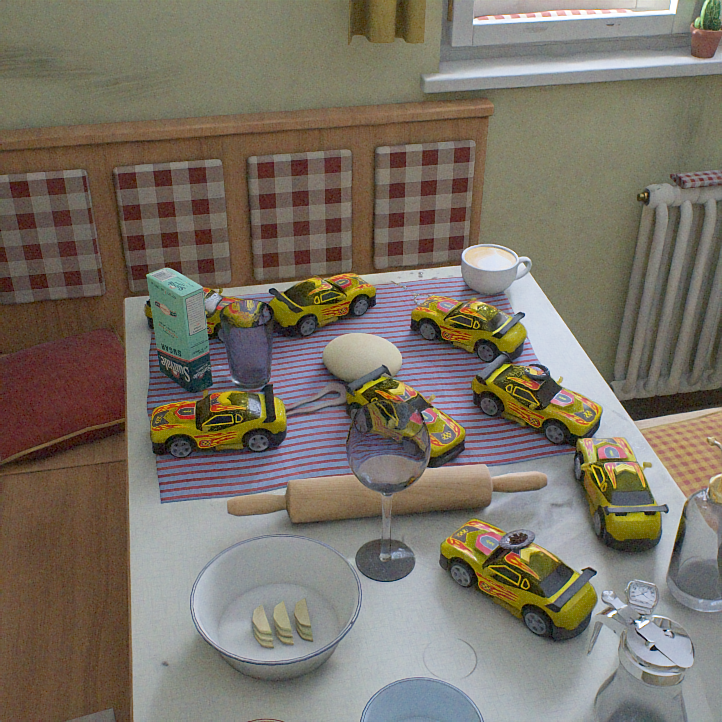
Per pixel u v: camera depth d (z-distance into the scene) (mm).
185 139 2027
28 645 1552
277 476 1377
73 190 2016
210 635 1107
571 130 2235
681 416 1997
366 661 1122
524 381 1446
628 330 2516
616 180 2331
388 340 1661
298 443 1438
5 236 2042
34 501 1821
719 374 2567
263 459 1408
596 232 2400
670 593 1207
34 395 1936
